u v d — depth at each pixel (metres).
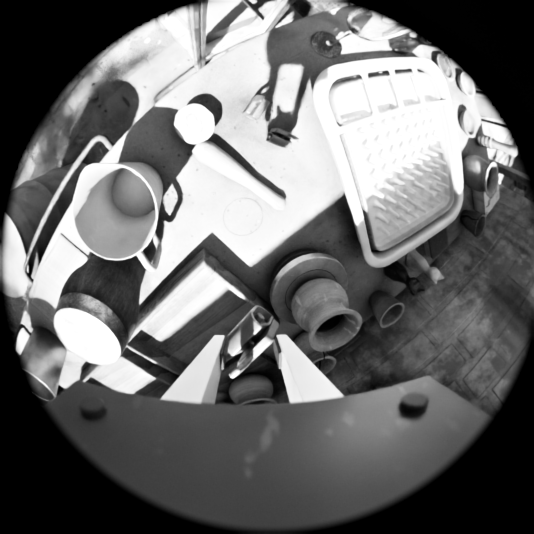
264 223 0.415
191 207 0.369
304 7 0.637
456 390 0.363
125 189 0.319
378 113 0.289
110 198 0.310
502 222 0.493
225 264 0.435
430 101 0.314
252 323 0.161
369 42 0.272
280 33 0.249
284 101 0.318
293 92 0.312
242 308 0.482
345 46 0.275
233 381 0.555
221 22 0.560
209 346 0.138
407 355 0.508
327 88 0.254
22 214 0.396
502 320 0.369
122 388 0.530
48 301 0.358
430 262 0.590
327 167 0.391
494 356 0.338
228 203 0.382
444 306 0.518
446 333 0.470
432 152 0.353
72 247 0.330
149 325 0.448
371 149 0.317
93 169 0.212
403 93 0.302
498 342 0.349
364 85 0.288
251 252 0.436
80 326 0.221
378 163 0.364
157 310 0.387
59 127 0.724
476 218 0.474
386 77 0.262
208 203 0.373
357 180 0.348
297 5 0.647
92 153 0.882
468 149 0.435
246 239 0.422
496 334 0.365
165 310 0.440
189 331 0.479
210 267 0.376
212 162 0.316
